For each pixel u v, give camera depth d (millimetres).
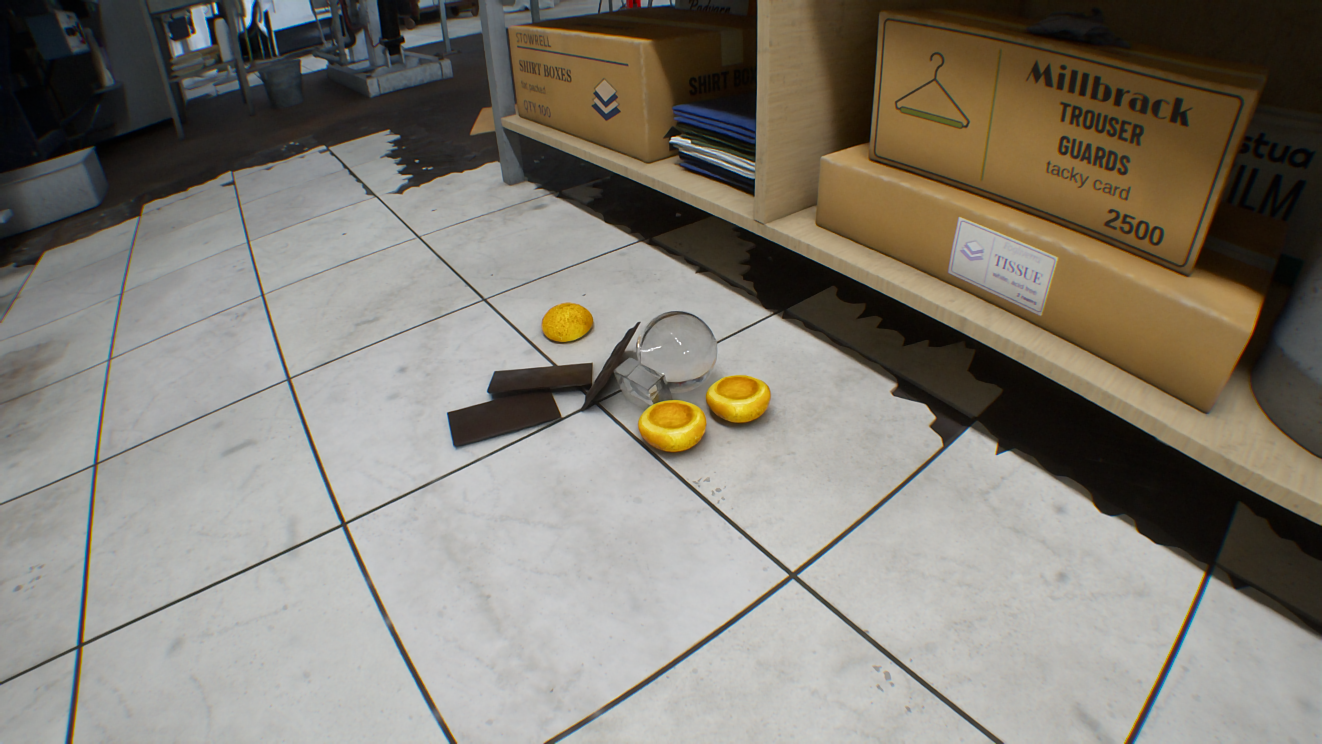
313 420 773
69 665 453
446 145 1786
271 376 857
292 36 5054
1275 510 538
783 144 768
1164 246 490
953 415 735
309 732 429
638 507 642
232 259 1223
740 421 718
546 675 488
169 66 2635
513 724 450
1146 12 824
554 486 671
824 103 782
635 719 453
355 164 1700
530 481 678
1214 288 463
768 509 630
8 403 814
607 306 970
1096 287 520
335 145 1934
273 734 423
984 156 613
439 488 672
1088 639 458
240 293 1086
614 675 487
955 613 507
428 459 710
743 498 645
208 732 416
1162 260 497
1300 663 401
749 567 573
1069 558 535
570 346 887
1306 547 496
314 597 547
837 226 772
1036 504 598
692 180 953
